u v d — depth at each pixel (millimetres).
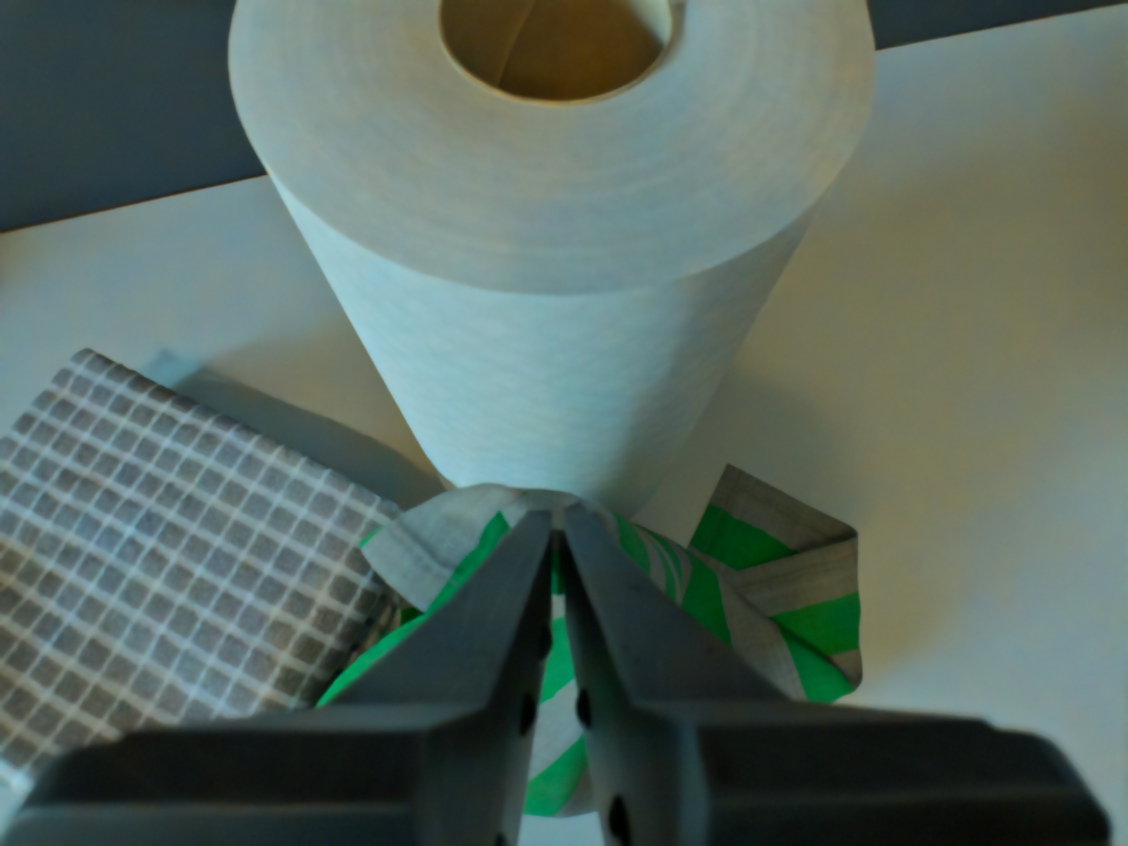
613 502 266
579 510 116
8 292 367
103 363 289
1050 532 334
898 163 413
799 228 126
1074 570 328
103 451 273
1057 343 372
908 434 351
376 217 116
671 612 86
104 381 285
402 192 118
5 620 247
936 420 354
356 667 196
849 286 381
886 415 354
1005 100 434
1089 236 398
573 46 166
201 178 388
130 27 299
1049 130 426
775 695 70
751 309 152
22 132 329
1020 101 434
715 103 127
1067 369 366
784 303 376
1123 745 300
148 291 369
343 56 129
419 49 130
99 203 383
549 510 116
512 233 116
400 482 335
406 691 71
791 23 135
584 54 168
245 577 251
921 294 380
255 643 242
